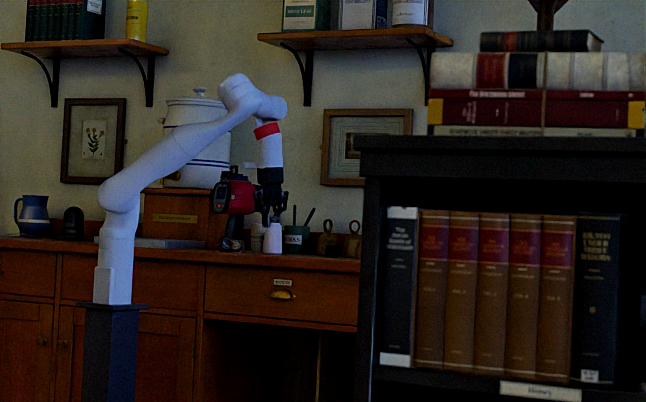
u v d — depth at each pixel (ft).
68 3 12.909
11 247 11.678
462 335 4.963
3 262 11.822
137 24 12.580
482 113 5.015
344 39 11.250
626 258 4.810
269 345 11.802
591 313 4.694
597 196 5.629
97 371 9.827
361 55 11.821
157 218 11.861
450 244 5.023
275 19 12.310
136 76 13.114
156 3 13.034
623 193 5.572
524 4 11.050
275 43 11.711
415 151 4.990
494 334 4.898
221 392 11.018
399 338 5.102
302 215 12.049
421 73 11.507
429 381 4.969
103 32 13.144
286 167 12.163
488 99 5.012
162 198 11.853
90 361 9.880
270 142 10.684
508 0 11.126
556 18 10.899
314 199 11.993
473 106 5.029
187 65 12.801
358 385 5.111
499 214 4.923
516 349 4.848
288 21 11.594
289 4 11.599
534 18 10.998
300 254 11.411
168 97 12.898
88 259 11.336
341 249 11.639
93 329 9.879
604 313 4.678
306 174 12.050
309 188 12.026
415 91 11.527
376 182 5.117
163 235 11.825
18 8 13.971
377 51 11.741
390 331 5.123
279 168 10.713
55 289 11.513
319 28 11.543
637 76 4.821
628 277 4.855
